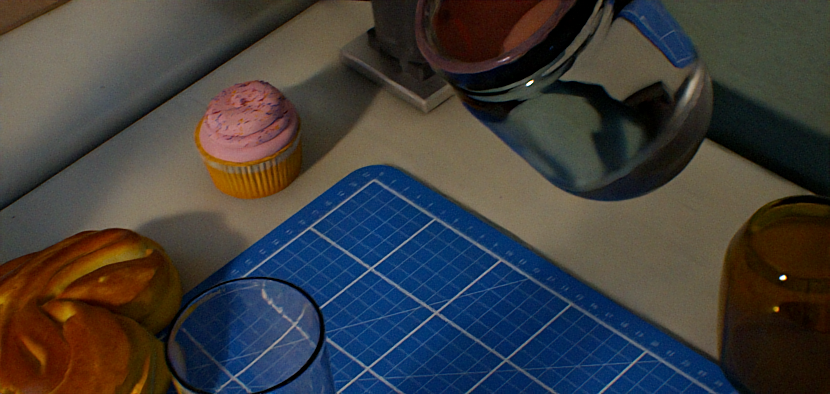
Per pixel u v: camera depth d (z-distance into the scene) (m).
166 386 0.807
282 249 0.890
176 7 1.070
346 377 0.818
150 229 0.918
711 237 0.864
